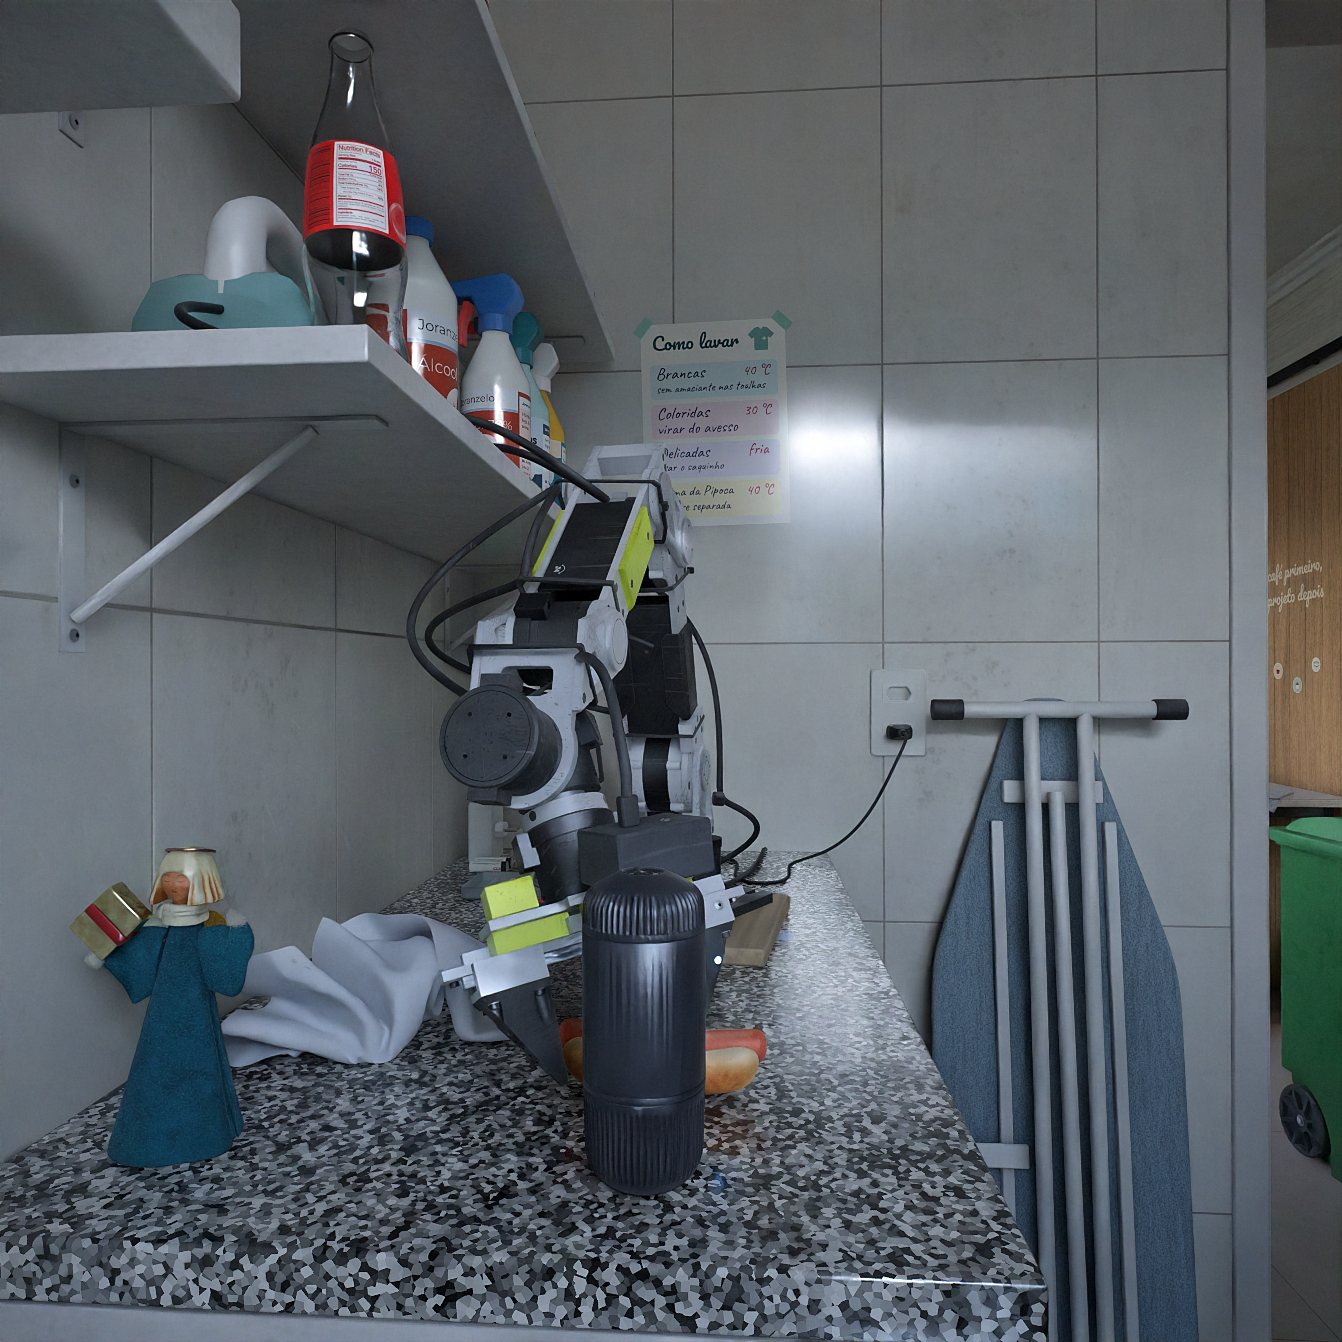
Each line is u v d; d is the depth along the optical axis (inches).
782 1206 18.48
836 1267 16.58
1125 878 52.11
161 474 26.00
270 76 28.58
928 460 54.90
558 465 24.85
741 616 55.69
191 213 27.47
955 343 54.80
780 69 55.60
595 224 56.40
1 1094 20.27
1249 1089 53.13
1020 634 54.49
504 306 39.44
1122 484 54.08
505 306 39.44
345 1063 25.33
